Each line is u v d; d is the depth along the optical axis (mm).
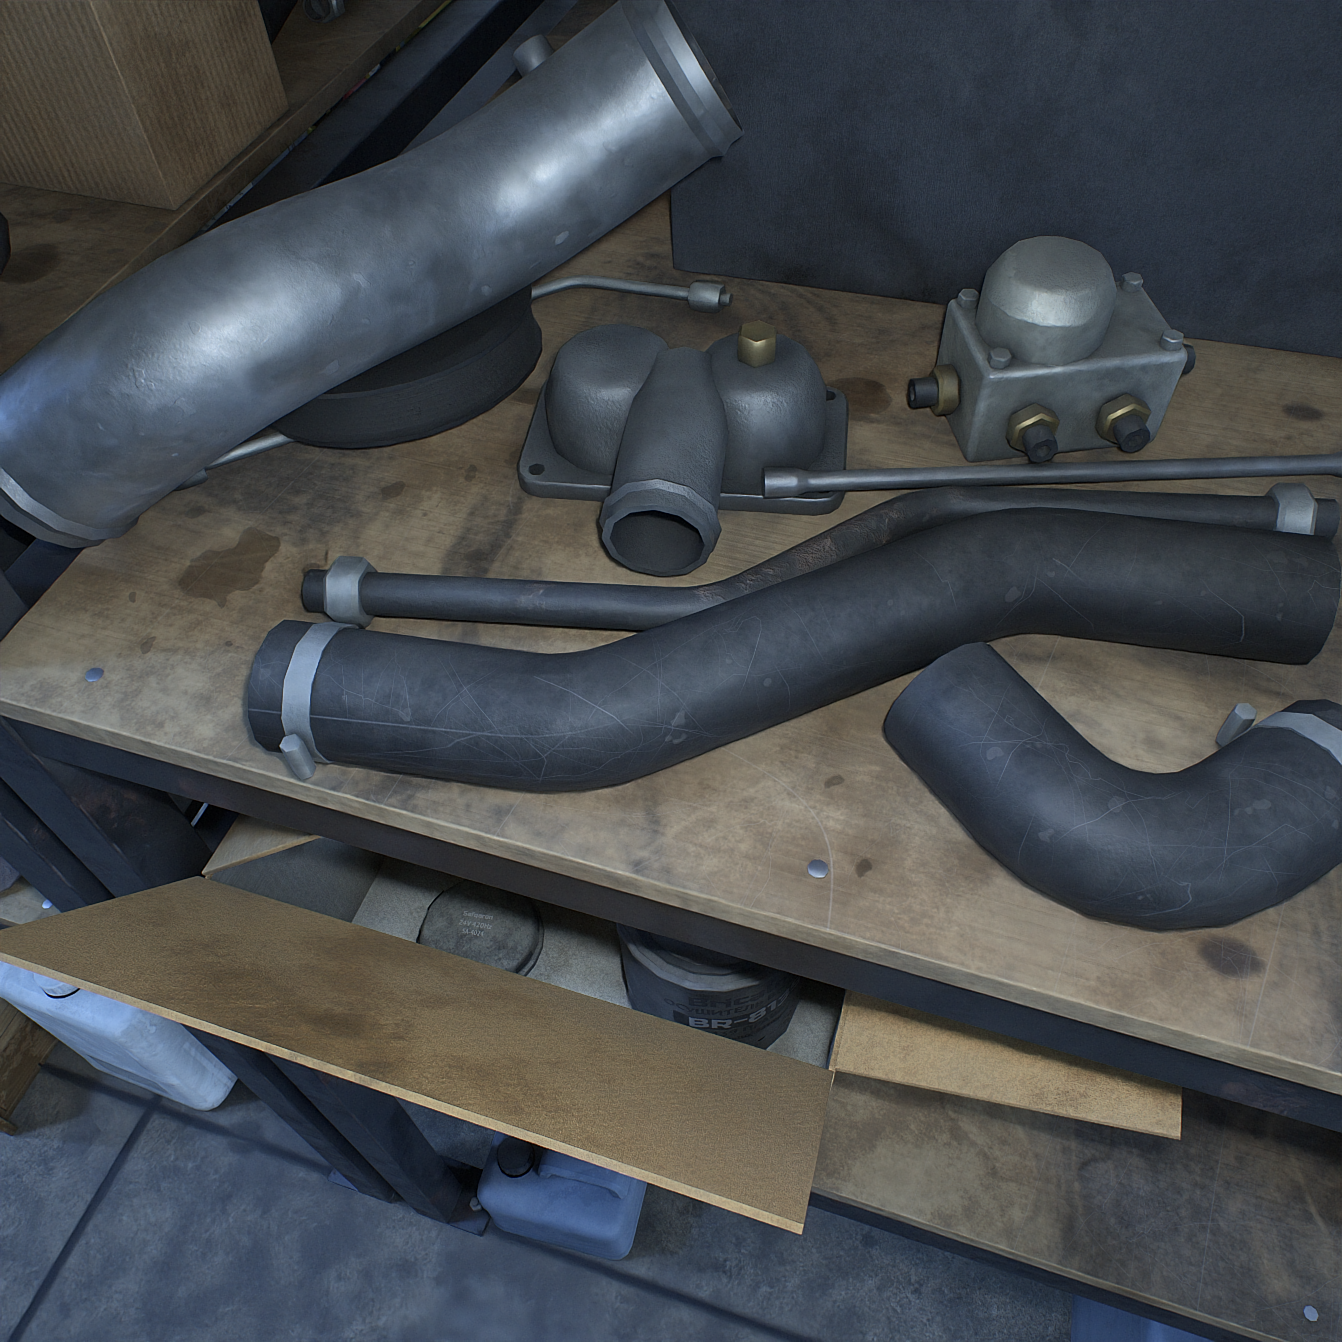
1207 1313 703
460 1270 1477
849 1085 798
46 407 504
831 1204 786
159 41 750
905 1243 1483
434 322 578
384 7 1020
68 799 623
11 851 744
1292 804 401
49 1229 1523
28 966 496
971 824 435
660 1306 1444
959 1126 779
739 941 486
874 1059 587
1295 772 409
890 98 612
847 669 470
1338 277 619
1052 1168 760
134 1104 1626
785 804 474
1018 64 580
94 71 729
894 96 610
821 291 714
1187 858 393
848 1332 1420
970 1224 739
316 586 527
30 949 509
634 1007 792
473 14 1049
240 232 510
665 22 538
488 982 600
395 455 625
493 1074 489
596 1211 1376
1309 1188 747
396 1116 1225
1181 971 423
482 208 569
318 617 549
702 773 486
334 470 618
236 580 567
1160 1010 414
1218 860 393
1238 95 563
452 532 585
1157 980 421
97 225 791
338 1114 1123
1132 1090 538
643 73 545
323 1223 1518
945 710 437
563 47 570
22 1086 1619
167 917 589
